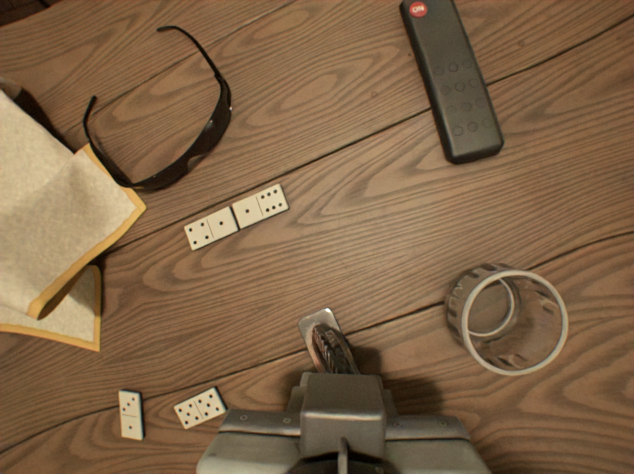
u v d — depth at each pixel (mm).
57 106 358
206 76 318
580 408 238
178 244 315
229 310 301
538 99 254
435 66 257
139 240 324
